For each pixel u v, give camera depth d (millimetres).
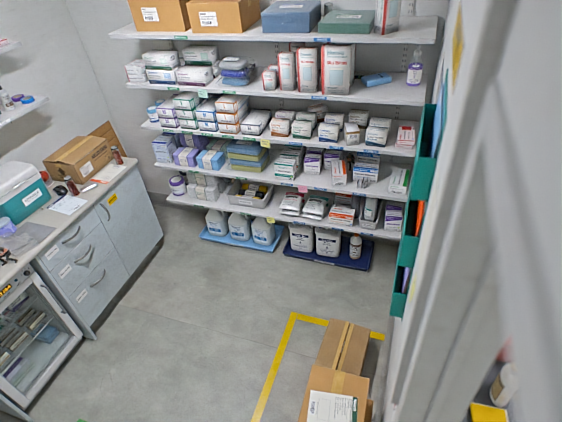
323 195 2904
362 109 2432
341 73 1948
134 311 2766
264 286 2844
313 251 3073
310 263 2982
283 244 3167
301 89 2080
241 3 1947
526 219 239
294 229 2951
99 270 2538
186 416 2171
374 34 1807
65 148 2567
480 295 530
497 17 387
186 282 2936
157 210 3659
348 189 2399
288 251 3095
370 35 1800
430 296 626
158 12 2101
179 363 2425
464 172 477
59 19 2615
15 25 2342
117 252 2683
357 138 2165
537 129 253
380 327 2504
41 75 2552
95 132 3050
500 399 1248
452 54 1063
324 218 2701
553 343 176
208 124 2434
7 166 2264
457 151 492
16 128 2445
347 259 2977
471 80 432
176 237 3341
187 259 3125
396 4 1730
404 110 2347
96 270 2512
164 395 2274
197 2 1981
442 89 1171
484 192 440
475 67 422
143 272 3054
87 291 2465
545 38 267
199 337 2557
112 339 2600
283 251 3043
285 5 1984
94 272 2498
